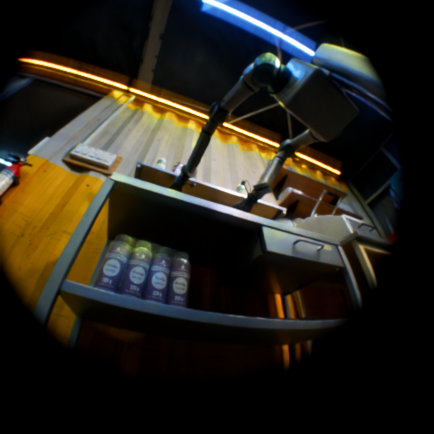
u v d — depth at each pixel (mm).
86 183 1083
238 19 1770
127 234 807
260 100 2312
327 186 1641
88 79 2057
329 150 2606
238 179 1677
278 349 791
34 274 667
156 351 641
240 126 2587
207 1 1480
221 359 684
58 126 2410
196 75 2092
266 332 475
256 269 723
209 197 1166
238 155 1997
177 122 2133
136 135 1647
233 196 1143
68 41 1964
